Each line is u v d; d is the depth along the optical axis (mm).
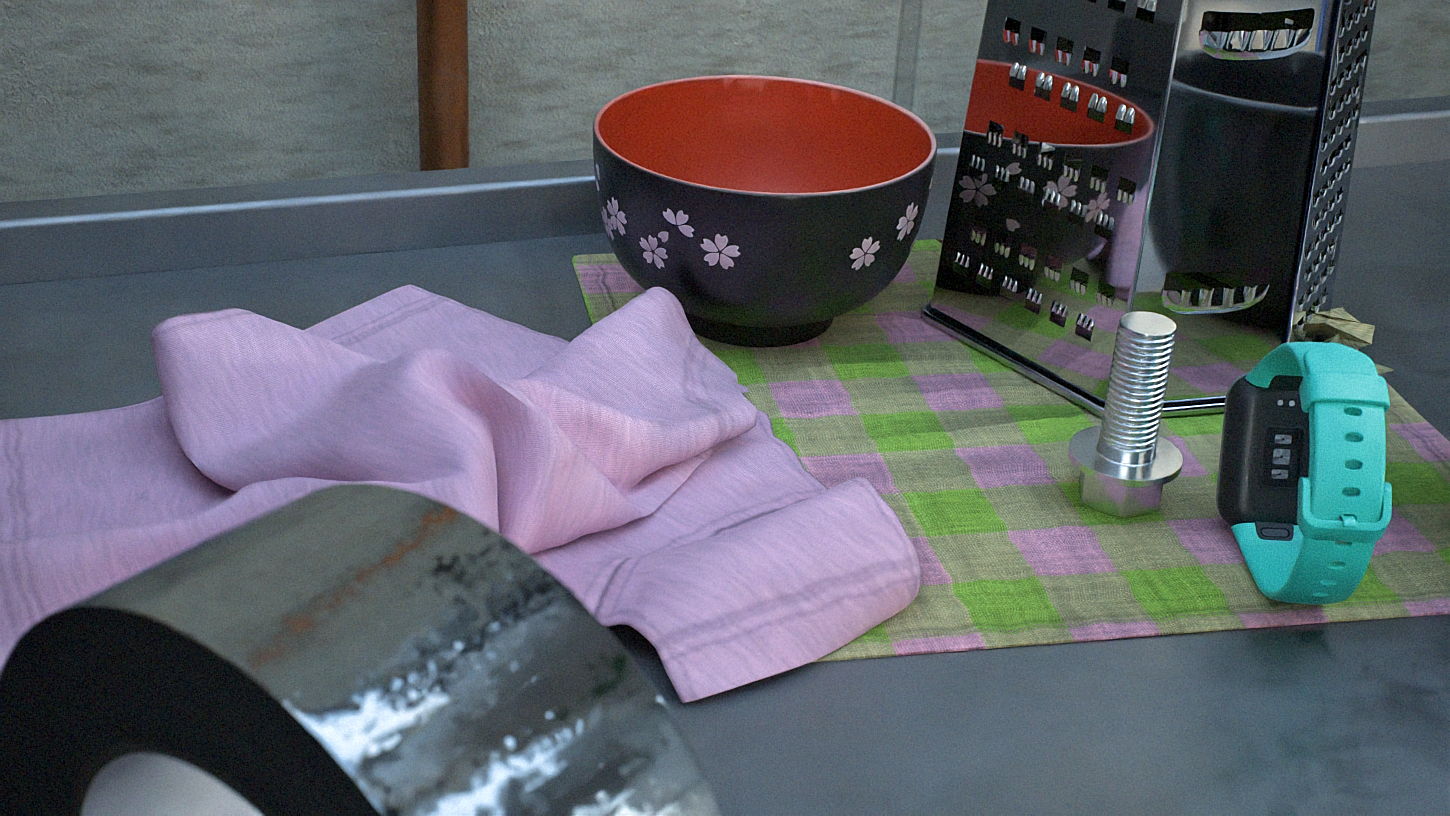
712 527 527
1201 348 598
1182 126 563
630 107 649
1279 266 592
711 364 593
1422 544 544
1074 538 537
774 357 626
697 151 674
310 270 668
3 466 538
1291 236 589
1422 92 1011
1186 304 587
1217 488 542
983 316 635
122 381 590
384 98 827
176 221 656
